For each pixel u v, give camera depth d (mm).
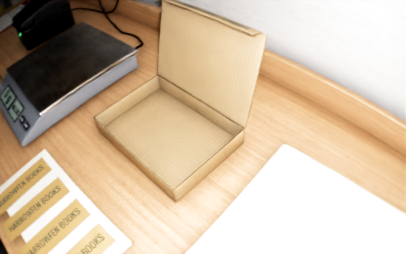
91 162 597
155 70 779
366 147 586
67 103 666
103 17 1015
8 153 623
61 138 644
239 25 479
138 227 503
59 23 939
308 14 582
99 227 490
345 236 447
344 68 600
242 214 490
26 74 718
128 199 540
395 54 490
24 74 719
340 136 609
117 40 778
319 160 574
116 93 730
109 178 571
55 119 660
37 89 669
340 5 516
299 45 650
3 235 486
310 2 560
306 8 576
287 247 446
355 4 491
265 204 499
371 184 528
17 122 647
